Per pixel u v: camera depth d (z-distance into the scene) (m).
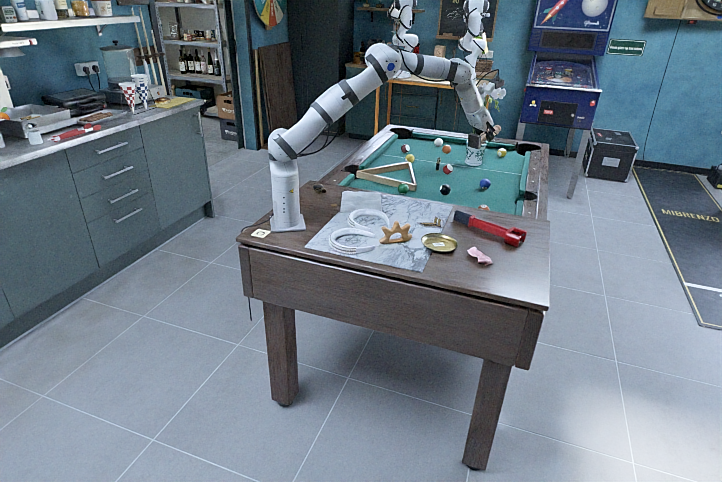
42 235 2.260
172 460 1.752
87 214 2.479
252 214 3.631
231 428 1.885
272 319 1.749
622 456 1.817
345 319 1.549
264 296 1.637
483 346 1.399
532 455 1.811
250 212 3.662
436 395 2.066
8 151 2.099
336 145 5.251
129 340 2.328
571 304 2.695
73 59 2.844
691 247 3.335
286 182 1.532
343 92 1.438
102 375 2.118
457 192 2.135
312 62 5.179
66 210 2.357
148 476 1.692
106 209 2.590
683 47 4.318
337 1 4.780
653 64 4.459
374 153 2.485
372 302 1.475
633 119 4.726
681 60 4.368
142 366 2.174
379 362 2.238
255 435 1.859
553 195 4.130
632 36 4.418
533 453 1.819
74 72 2.867
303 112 5.487
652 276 2.985
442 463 1.771
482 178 2.301
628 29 4.405
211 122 5.971
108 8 2.830
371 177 2.218
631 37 4.425
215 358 2.233
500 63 4.929
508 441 1.865
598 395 2.090
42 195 2.220
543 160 2.447
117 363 2.186
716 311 2.664
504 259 1.478
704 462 1.802
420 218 1.718
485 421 1.601
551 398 2.068
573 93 3.670
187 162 3.150
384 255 1.475
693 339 2.448
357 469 1.740
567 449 1.839
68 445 1.795
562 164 4.880
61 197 2.316
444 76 1.574
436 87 4.836
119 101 2.900
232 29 4.492
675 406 2.045
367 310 1.497
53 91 2.764
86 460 1.742
